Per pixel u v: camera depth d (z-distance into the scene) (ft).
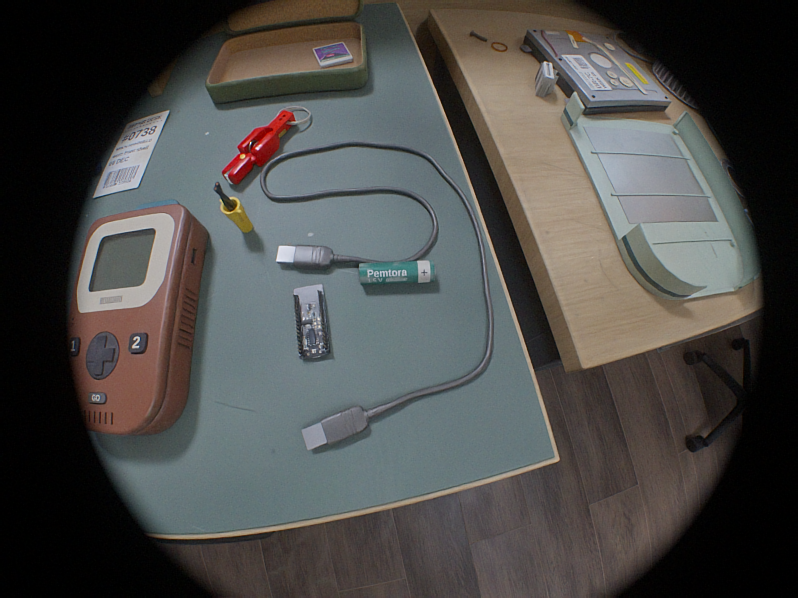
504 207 1.016
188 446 0.541
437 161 0.790
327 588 2.414
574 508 2.746
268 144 0.732
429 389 0.594
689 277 0.760
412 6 1.149
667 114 1.012
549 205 0.809
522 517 2.705
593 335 0.698
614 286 0.744
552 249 0.765
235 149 0.771
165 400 0.504
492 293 0.680
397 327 0.642
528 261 0.831
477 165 1.162
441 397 0.603
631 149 0.897
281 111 0.800
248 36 0.860
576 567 2.563
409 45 0.959
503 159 0.854
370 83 0.879
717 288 0.757
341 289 0.662
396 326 0.643
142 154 0.754
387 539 2.588
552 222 0.792
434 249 0.707
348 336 0.630
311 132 0.801
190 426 0.553
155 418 0.492
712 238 0.807
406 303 0.661
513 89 0.961
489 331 0.640
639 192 0.838
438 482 0.553
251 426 0.563
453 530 2.643
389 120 0.830
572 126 0.881
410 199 0.747
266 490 0.529
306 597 2.370
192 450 0.539
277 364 0.603
